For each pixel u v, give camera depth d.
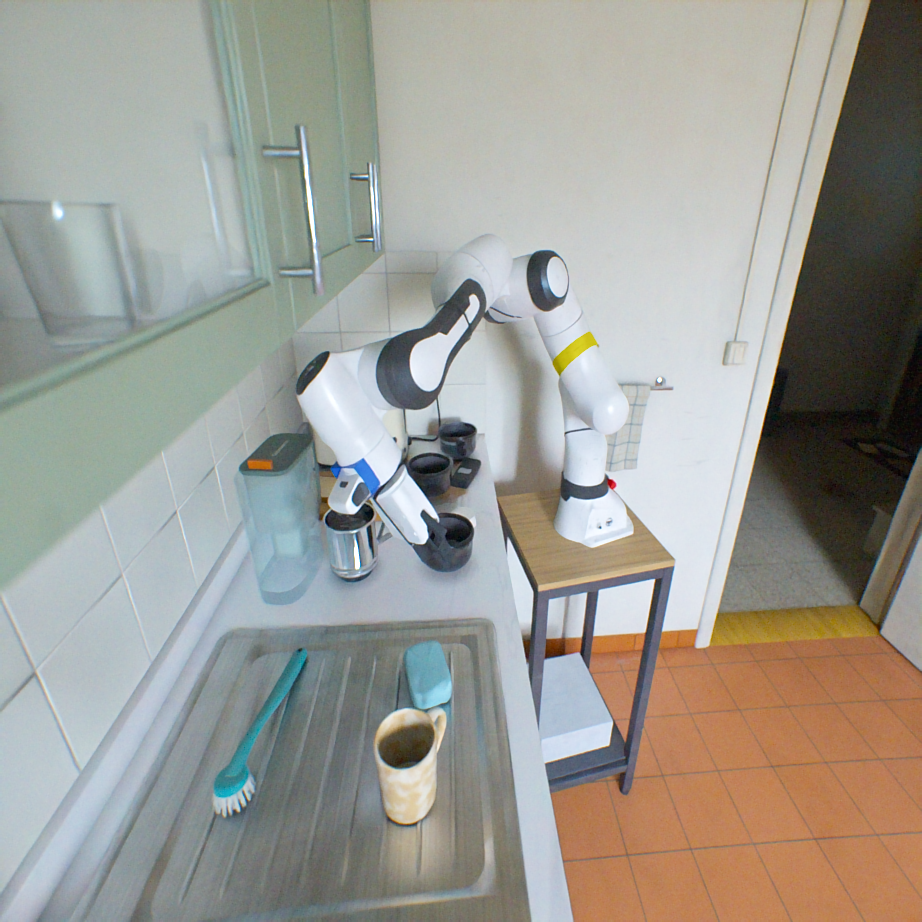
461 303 0.752
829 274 3.778
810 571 2.519
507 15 1.208
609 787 1.569
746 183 1.406
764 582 2.440
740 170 1.391
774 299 1.531
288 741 0.695
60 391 0.207
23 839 0.523
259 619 0.891
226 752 0.680
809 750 1.688
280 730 0.709
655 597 1.262
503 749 0.682
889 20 3.187
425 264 1.407
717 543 1.889
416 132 1.285
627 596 1.950
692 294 1.514
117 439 0.242
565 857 1.398
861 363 4.091
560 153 1.334
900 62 3.281
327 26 0.746
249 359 0.408
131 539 0.694
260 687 0.768
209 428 0.930
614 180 1.372
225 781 0.608
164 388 0.283
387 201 1.341
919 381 3.858
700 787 1.573
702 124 1.338
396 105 1.258
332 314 1.436
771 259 1.495
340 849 0.580
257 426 1.170
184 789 0.631
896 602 2.065
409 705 0.749
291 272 0.484
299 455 0.897
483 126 1.293
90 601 0.615
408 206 1.350
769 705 1.836
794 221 1.443
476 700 0.757
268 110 0.462
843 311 3.902
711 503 1.818
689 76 1.292
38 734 0.539
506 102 1.277
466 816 0.614
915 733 1.756
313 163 0.649
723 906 1.311
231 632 0.857
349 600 0.939
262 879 0.555
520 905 0.530
